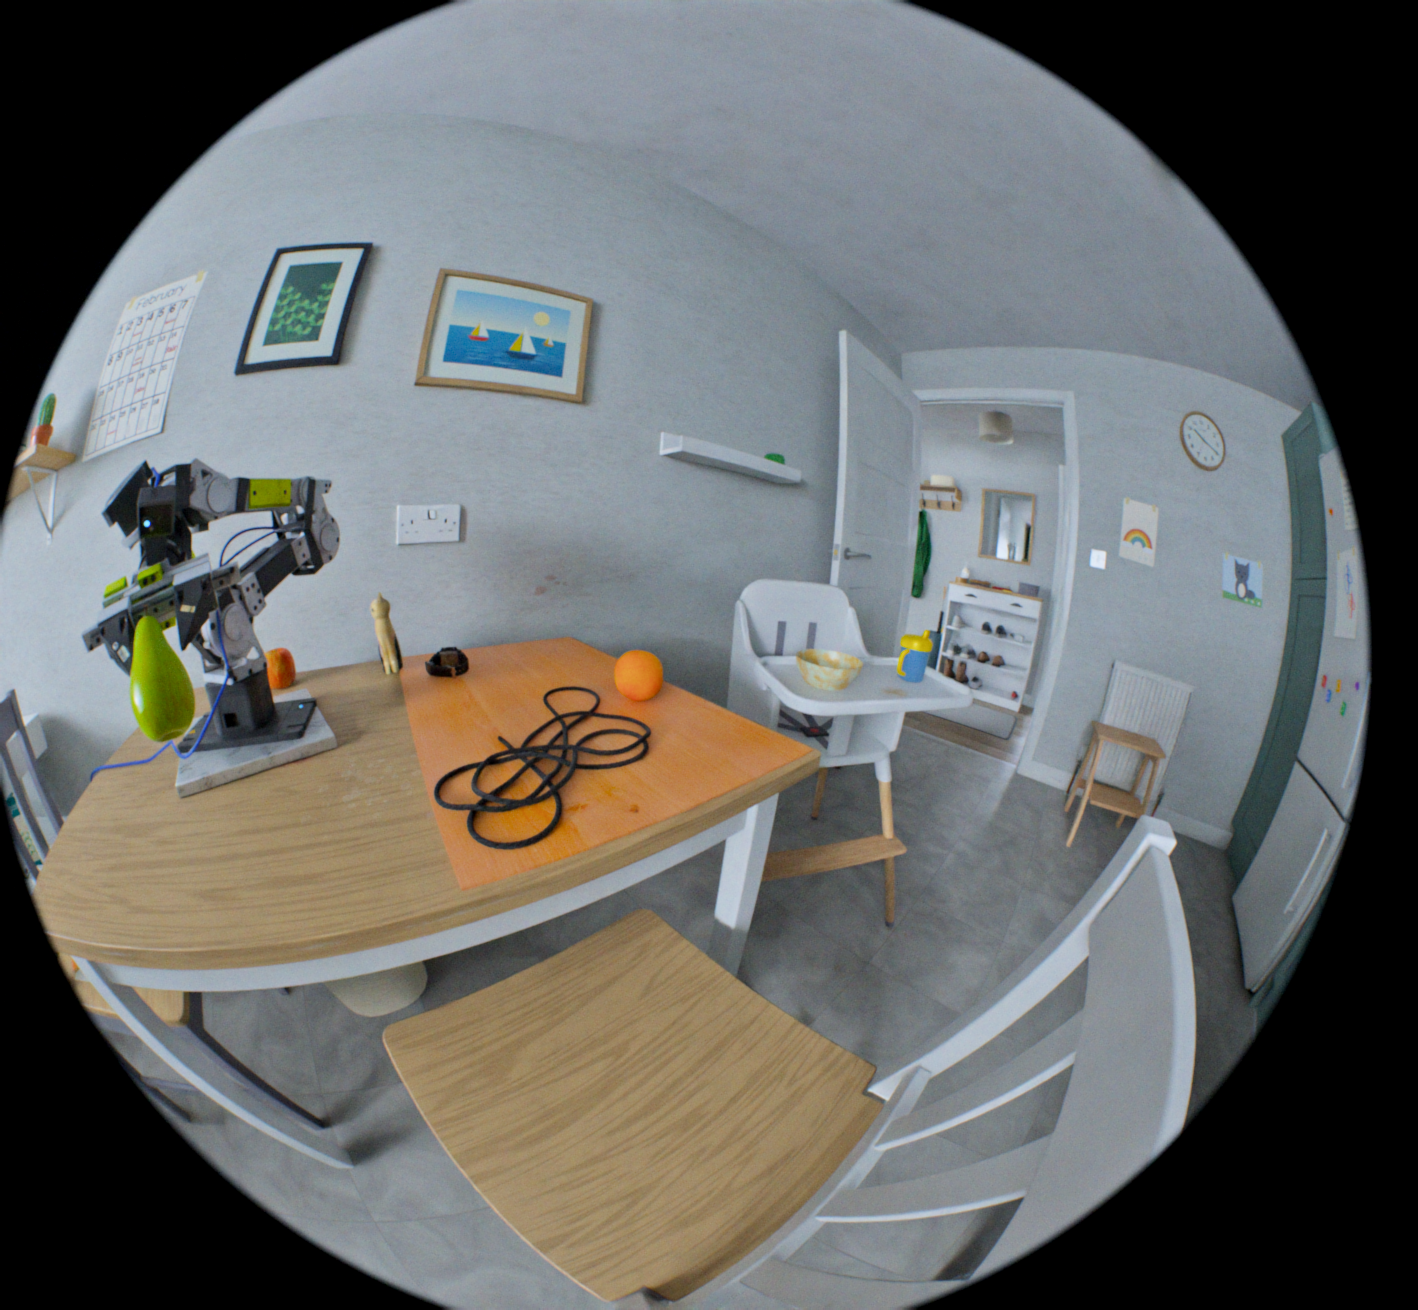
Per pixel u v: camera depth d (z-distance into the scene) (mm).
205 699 432
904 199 699
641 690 603
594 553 1087
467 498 842
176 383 275
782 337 1309
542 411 890
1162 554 1035
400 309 587
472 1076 261
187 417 336
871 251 1071
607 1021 372
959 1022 219
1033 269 748
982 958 778
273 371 453
